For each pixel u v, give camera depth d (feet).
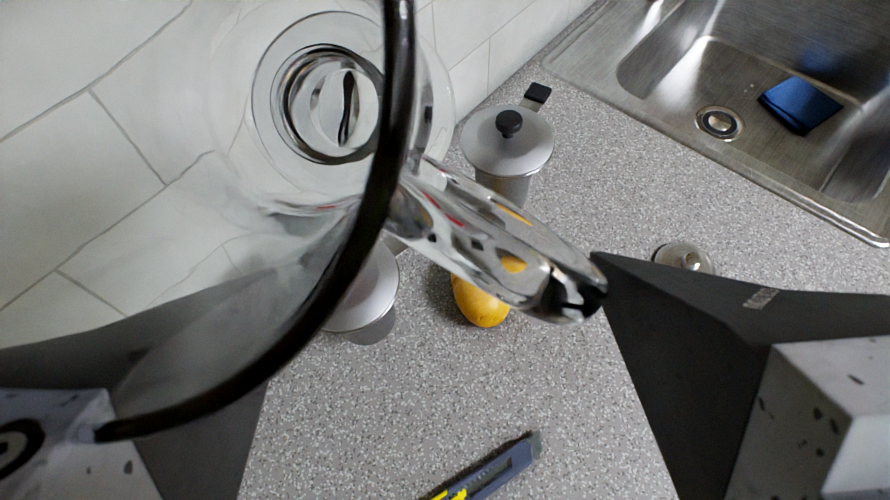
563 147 2.036
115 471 0.167
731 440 0.192
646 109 2.106
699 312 0.210
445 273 1.774
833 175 2.532
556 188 1.934
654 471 1.416
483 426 1.505
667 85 2.942
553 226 1.848
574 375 1.567
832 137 2.680
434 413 1.532
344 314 1.209
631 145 2.022
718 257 1.746
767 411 0.168
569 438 1.474
